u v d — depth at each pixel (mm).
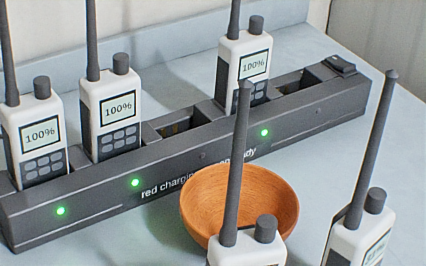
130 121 694
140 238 691
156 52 937
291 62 979
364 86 847
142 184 709
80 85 661
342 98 833
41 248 671
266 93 812
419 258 689
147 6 903
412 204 755
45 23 825
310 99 808
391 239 710
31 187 659
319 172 790
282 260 523
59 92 879
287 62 978
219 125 756
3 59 586
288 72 957
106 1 860
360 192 514
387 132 860
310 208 741
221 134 744
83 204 674
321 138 841
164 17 931
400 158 819
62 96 879
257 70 761
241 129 448
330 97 817
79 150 708
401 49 1012
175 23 928
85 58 872
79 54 863
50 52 854
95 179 674
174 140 731
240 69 745
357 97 852
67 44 863
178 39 947
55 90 873
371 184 778
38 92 622
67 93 885
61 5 824
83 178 674
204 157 742
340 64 856
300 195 757
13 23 798
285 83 866
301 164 799
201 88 911
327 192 763
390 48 1031
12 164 643
